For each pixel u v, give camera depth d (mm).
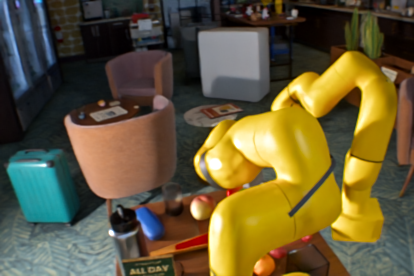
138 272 681
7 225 2321
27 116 4023
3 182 2903
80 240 2143
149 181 2168
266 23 4539
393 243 1878
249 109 4061
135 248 725
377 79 770
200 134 3518
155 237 1018
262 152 443
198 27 4823
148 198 2536
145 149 2051
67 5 7516
